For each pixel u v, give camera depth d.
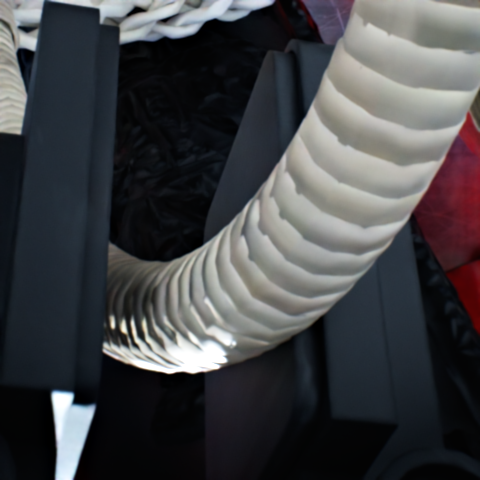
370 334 0.090
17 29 0.196
